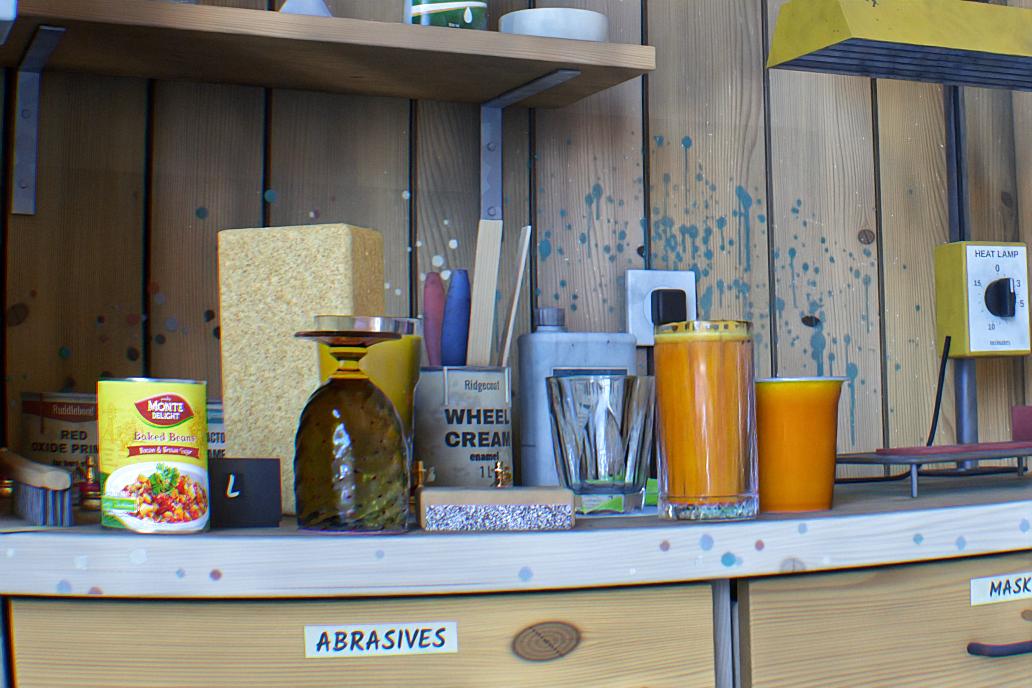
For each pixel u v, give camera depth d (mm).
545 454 1654
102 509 1029
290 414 1262
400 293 1750
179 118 1655
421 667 1096
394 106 1783
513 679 1129
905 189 2107
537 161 1859
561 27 1673
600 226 1885
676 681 1193
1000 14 1655
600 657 1166
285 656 1048
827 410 1343
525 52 1609
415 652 1096
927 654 1308
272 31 1480
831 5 1563
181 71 1613
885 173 2095
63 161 1581
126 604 999
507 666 1129
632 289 1876
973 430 1932
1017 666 1351
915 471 1451
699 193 1957
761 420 1338
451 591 1092
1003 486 1604
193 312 1628
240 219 1672
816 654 1257
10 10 1063
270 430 1263
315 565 1046
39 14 1368
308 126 1729
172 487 1025
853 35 1532
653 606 1195
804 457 1327
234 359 1278
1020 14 1671
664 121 1950
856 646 1276
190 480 1037
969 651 1326
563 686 1147
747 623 1237
